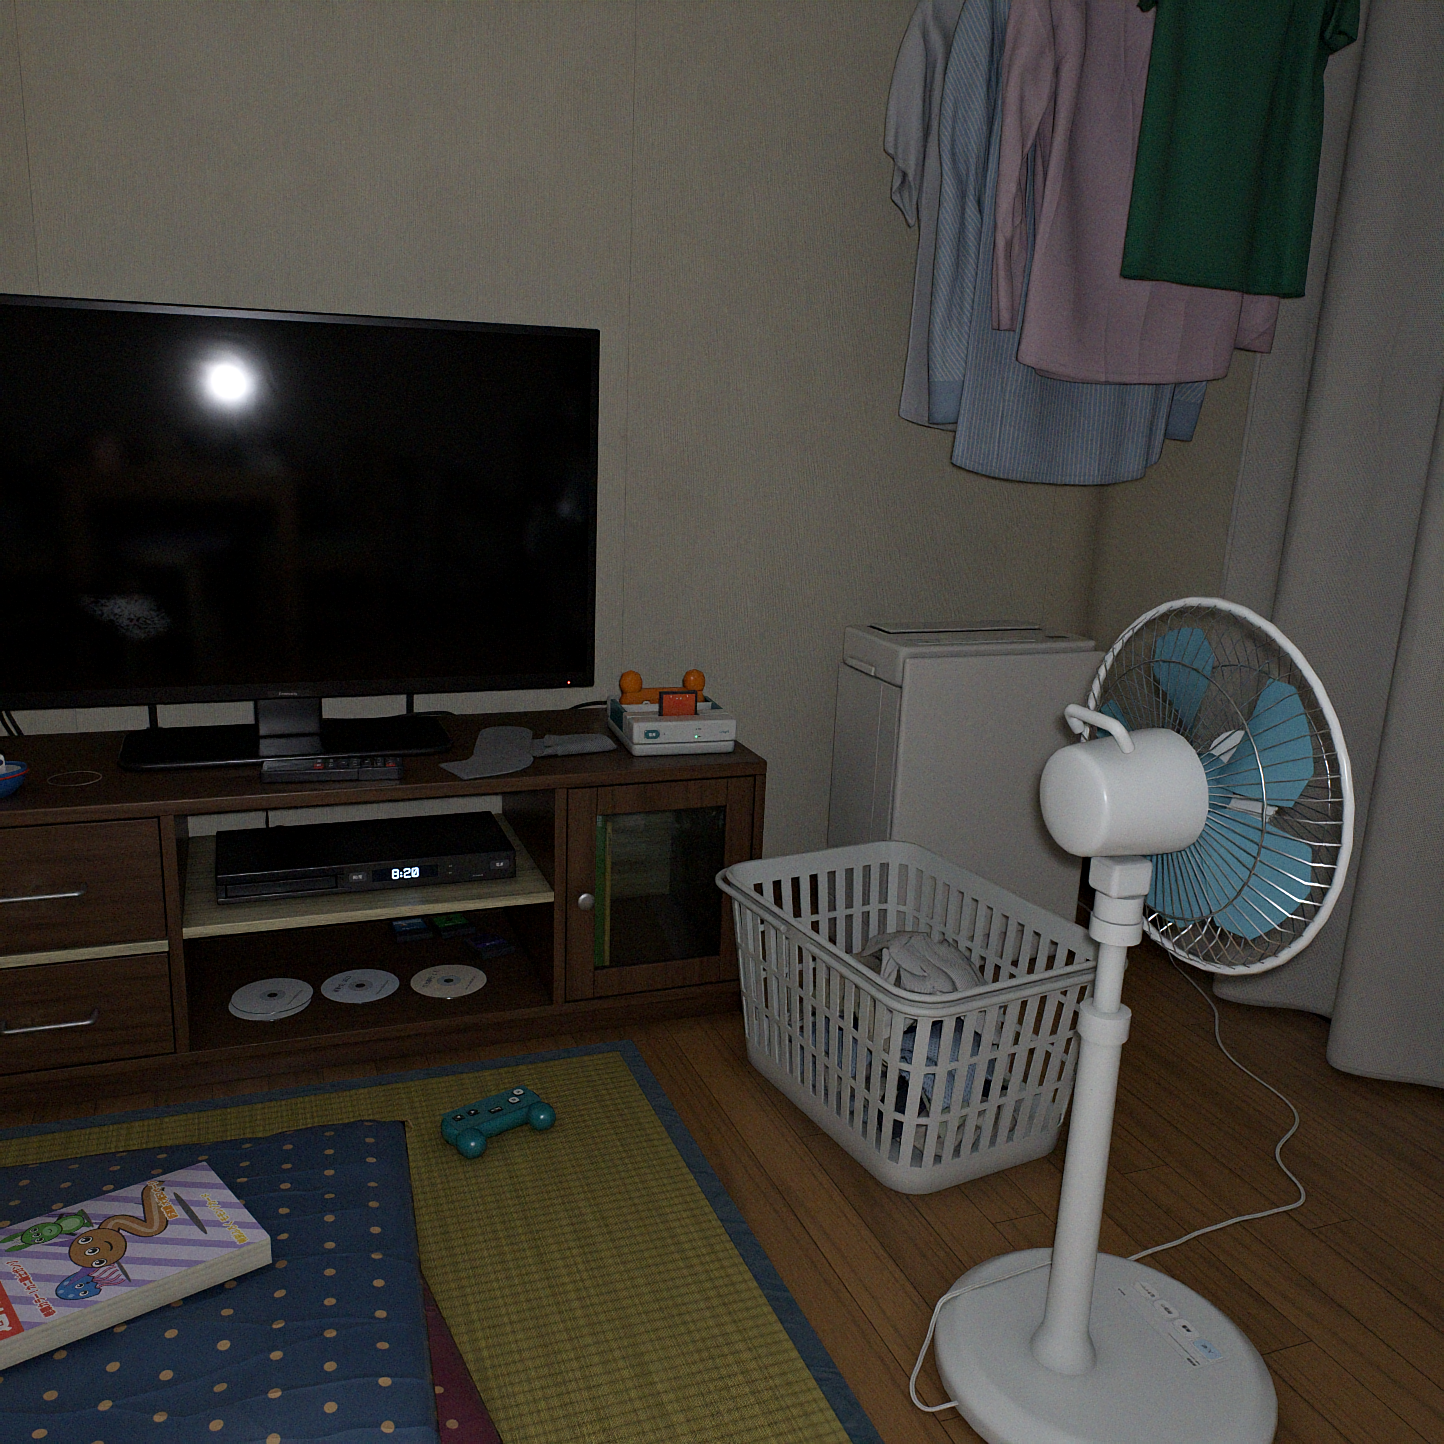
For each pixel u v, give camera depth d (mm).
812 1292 1438
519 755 1941
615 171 2136
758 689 2465
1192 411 2047
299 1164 1399
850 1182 1647
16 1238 1206
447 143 2034
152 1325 1131
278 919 1770
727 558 2376
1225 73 1592
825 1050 1836
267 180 1957
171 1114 1731
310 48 1934
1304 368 2118
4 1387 1059
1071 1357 1270
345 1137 1464
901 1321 1398
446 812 2303
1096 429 1994
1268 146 1691
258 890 1812
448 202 2056
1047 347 1790
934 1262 1498
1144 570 2515
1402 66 1799
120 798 1676
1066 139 1725
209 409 1799
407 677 1990
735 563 2384
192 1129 1699
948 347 1868
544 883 1939
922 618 2555
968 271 1834
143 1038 1745
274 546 1874
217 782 1761
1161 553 2467
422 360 1884
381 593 1945
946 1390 1290
